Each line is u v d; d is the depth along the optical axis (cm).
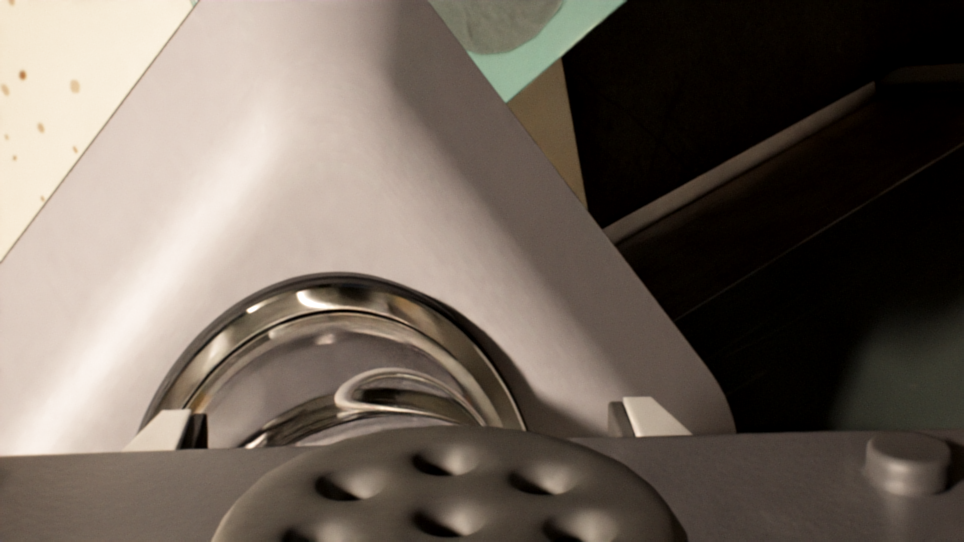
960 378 109.1
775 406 114.0
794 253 145.5
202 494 10.3
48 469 10.7
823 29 186.7
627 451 10.9
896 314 123.8
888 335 120.2
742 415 114.2
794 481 10.5
